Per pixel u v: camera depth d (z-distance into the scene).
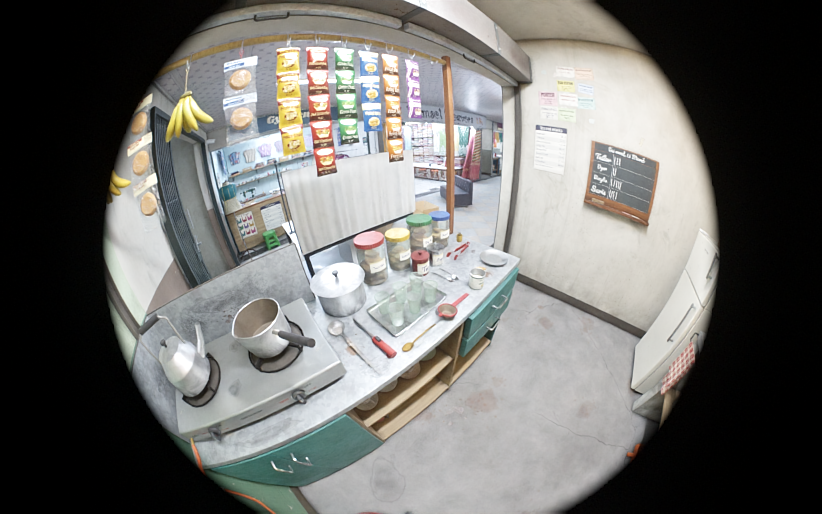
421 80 2.352
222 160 2.936
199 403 0.254
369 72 0.614
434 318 0.771
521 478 0.520
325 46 1.026
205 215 2.049
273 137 4.357
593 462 0.376
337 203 1.510
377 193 1.751
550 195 1.585
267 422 0.361
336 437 0.477
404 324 0.749
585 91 0.911
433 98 3.608
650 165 0.722
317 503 0.403
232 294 0.598
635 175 0.871
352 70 0.575
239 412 0.297
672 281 0.730
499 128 7.614
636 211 0.957
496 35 0.726
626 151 0.864
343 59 0.518
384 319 0.775
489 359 1.389
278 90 0.443
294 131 0.540
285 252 0.726
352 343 0.650
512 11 0.627
